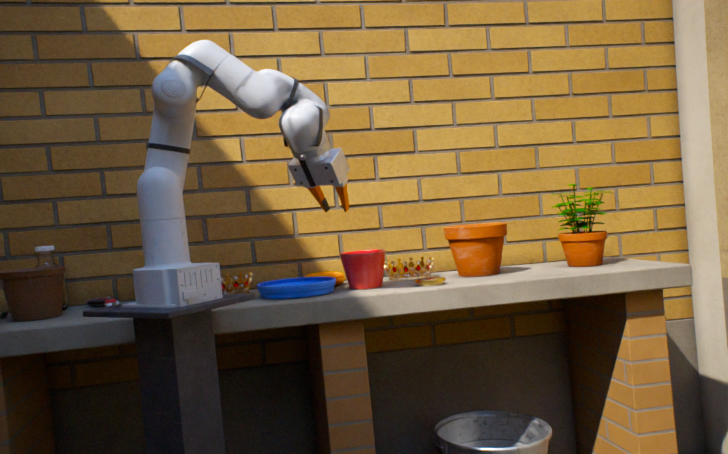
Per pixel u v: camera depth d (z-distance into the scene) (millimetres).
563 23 1841
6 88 1578
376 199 1749
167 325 1155
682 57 1875
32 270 1368
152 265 1177
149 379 1191
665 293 1914
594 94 1864
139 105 1633
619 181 1880
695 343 1934
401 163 1760
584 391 1791
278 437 1712
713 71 1767
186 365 1173
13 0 1575
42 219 1596
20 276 1363
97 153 1615
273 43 1690
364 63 1735
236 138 1680
